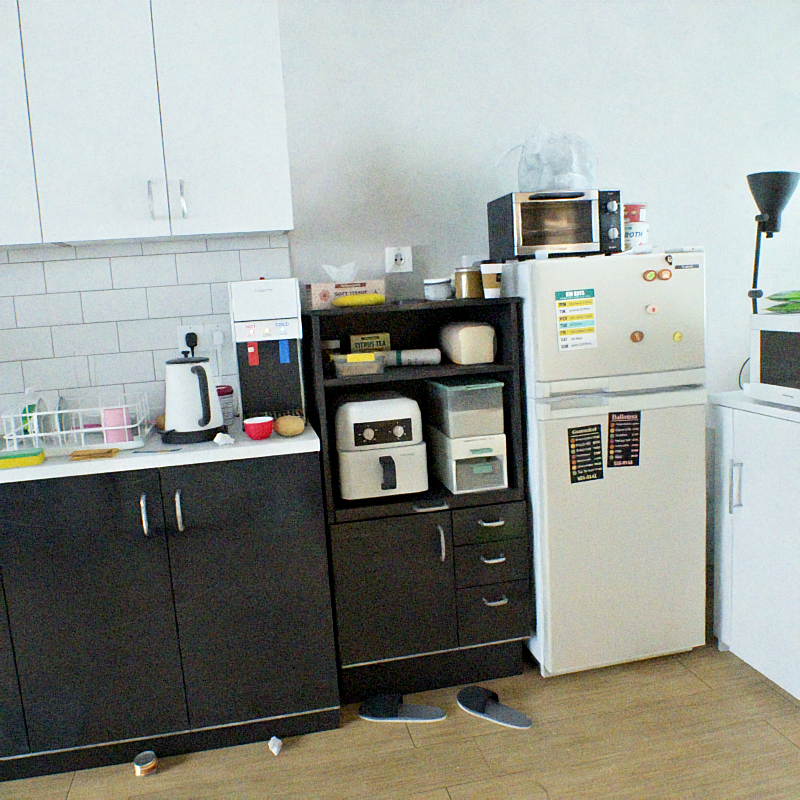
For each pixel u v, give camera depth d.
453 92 2.509
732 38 2.693
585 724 2.103
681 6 2.637
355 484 2.172
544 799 1.801
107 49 1.976
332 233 2.486
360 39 2.425
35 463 1.841
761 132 2.764
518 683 2.350
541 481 2.199
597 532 2.237
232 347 2.420
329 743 2.092
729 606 2.357
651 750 1.961
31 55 1.939
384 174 2.497
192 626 1.969
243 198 2.098
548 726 2.106
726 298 2.820
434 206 2.545
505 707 2.192
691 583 2.329
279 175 2.111
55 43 1.947
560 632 2.255
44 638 1.893
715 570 2.417
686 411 2.248
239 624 1.995
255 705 2.033
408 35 2.455
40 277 2.307
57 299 2.326
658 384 2.217
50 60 1.950
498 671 2.384
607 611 2.279
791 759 1.874
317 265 2.489
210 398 2.035
